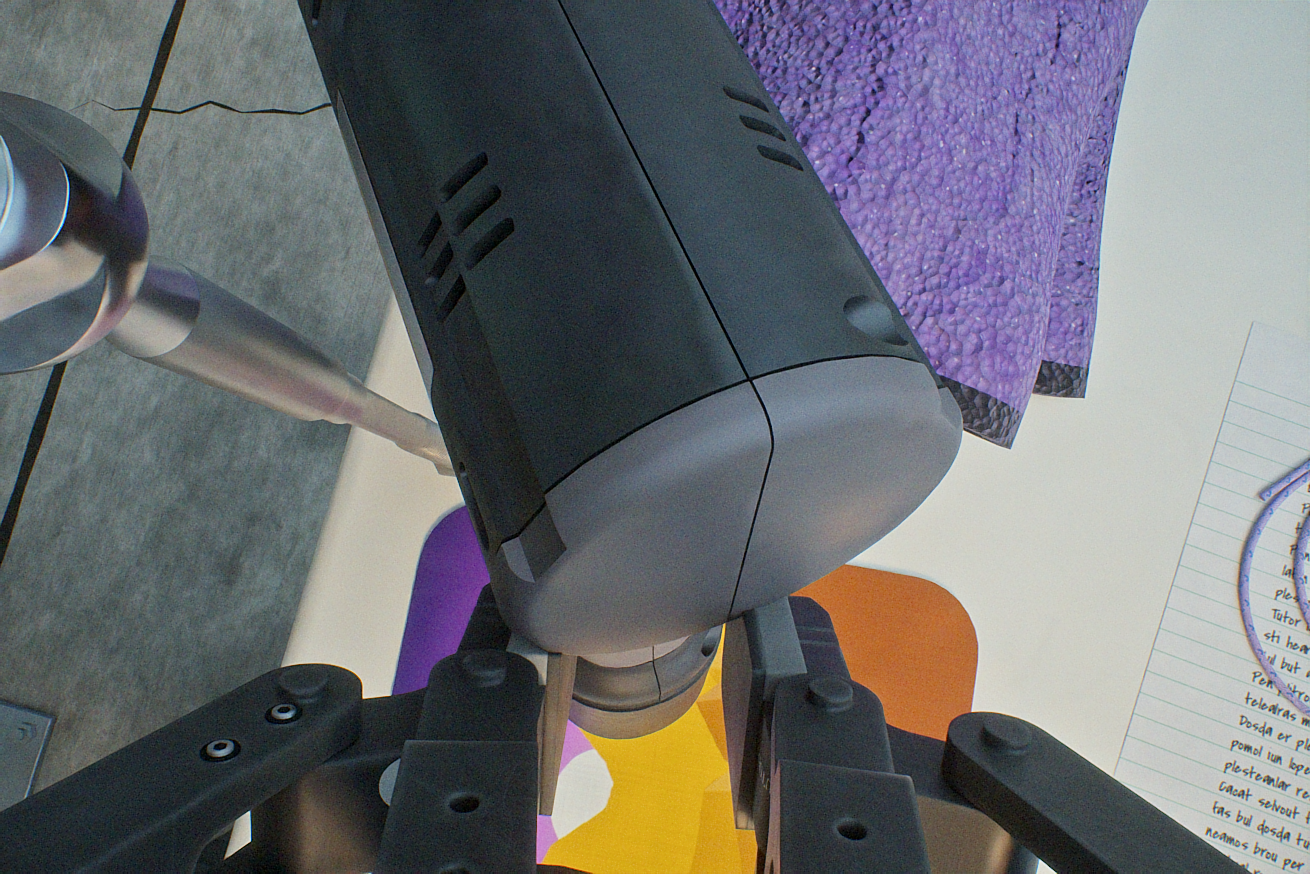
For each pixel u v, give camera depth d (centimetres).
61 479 114.7
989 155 33.2
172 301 15.6
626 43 11.6
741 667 13.6
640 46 11.7
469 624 13.8
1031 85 34.7
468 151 11.4
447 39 12.0
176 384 115.8
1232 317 39.0
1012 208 33.4
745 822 12.9
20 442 115.3
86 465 114.8
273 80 120.3
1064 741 37.1
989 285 32.6
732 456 9.4
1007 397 33.1
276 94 120.0
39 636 112.4
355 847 11.0
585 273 10.3
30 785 109.3
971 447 38.6
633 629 12.7
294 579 112.5
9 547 113.8
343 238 117.5
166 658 111.8
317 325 116.2
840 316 10.3
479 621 13.9
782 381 9.5
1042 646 37.6
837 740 10.9
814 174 12.9
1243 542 37.9
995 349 32.6
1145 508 38.2
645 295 10.0
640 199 10.5
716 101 11.6
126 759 9.6
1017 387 33.3
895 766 11.4
